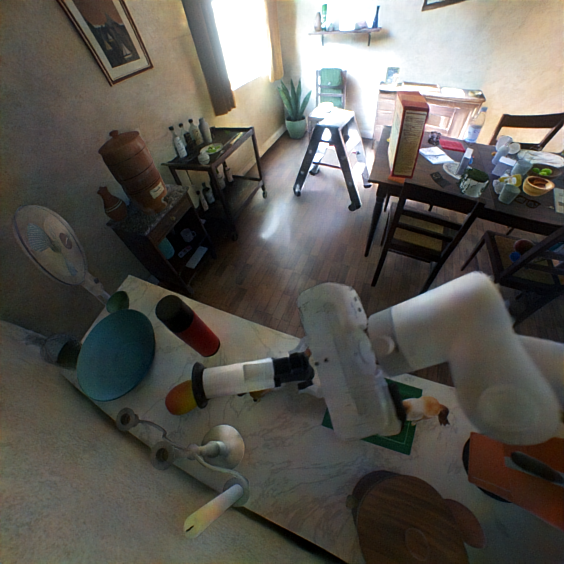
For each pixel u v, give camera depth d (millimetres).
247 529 426
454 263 1814
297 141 3216
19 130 894
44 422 430
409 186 1028
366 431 249
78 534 258
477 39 1882
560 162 1261
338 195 2422
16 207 946
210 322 781
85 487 325
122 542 271
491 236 1374
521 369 156
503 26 1802
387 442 532
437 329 201
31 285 1082
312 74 2686
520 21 1771
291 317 1716
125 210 1383
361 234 2086
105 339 732
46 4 902
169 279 1812
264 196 2475
